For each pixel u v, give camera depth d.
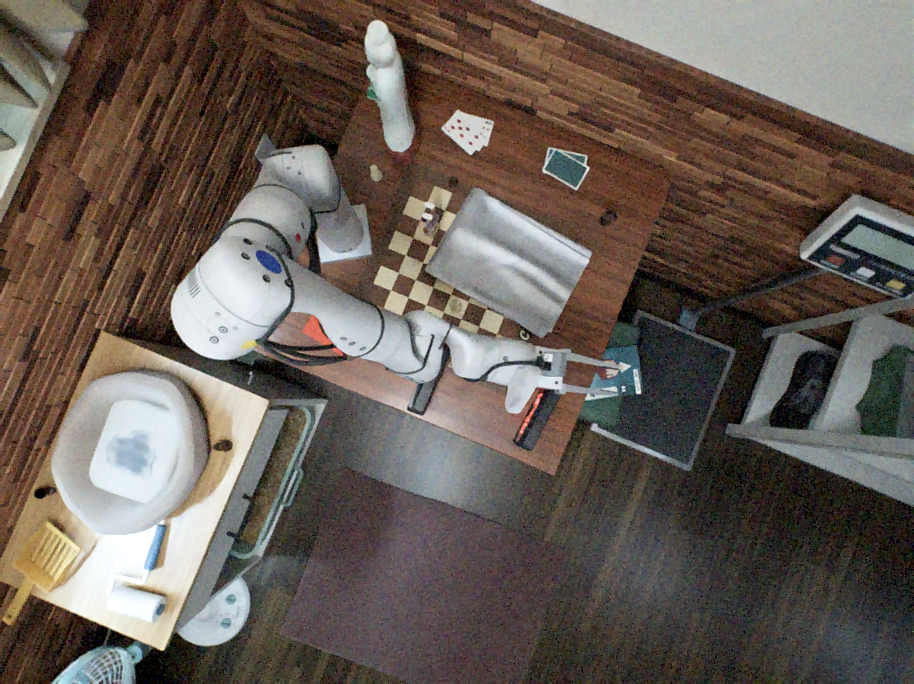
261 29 1.295
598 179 1.163
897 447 1.126
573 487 1.836
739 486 1.837
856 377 1.394
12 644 1.341
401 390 1.141
